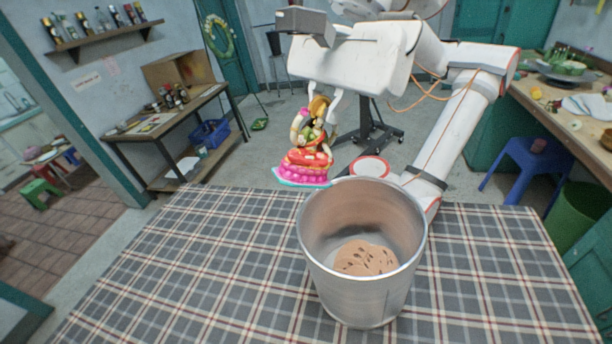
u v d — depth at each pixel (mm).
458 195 1740
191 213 910
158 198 2197
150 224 890
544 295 516
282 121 3147
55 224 2091
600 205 1057
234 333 552
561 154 1235
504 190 1711
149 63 1946
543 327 466
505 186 1741
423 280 596
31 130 3025
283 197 914
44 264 1704
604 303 659
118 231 1909
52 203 2390
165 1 2186
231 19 3462
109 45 1714
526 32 1713
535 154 1266
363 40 243
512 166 1786
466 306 531
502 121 1570
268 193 944
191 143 2681
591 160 699
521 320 486
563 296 505
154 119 1782
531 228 660
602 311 626
